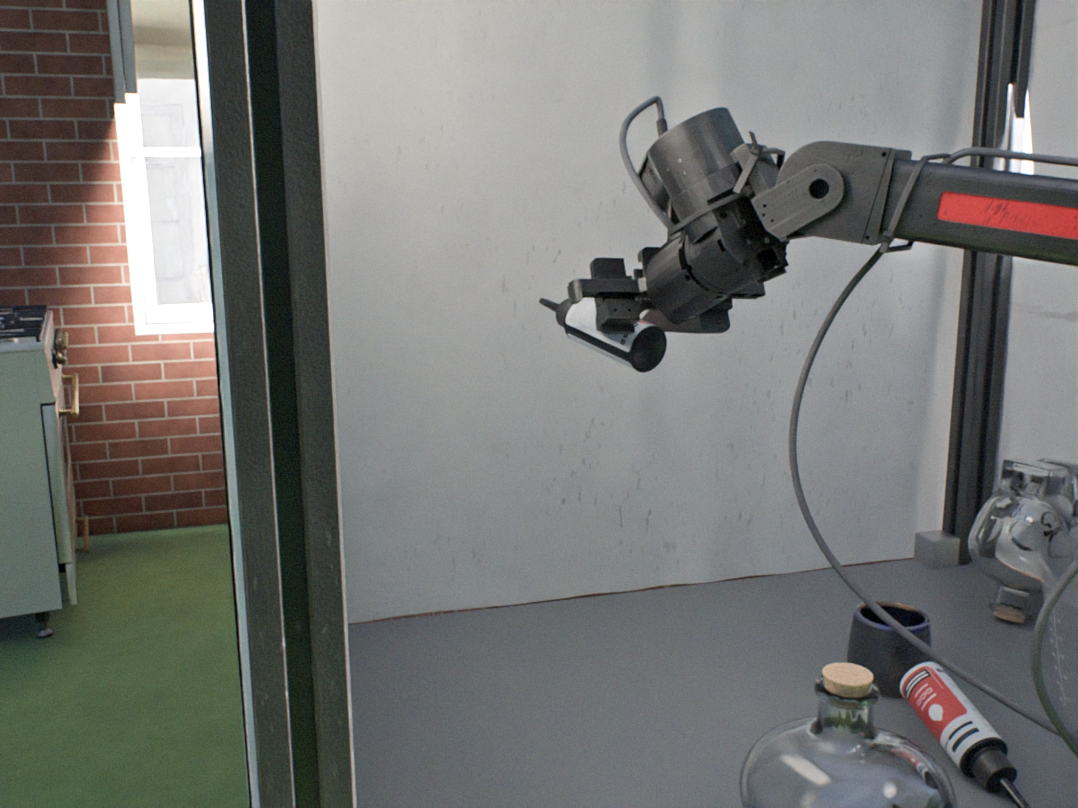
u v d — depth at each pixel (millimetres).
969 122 1205
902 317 1234
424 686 976
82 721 2613
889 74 1166
